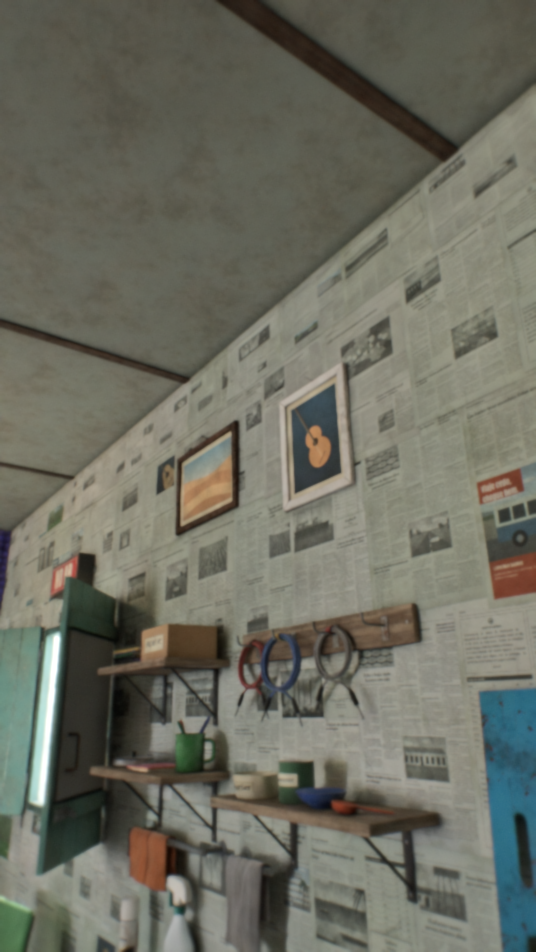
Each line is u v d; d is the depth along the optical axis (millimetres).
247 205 1529
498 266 1228
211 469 2018
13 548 4005
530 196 1197
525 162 1223
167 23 1123
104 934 2007
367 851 1207
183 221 1575
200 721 1788
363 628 1310
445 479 1231
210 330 2024
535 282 1149
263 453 1793
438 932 1051
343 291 1631
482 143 1326
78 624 2034
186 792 1772
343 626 1361
